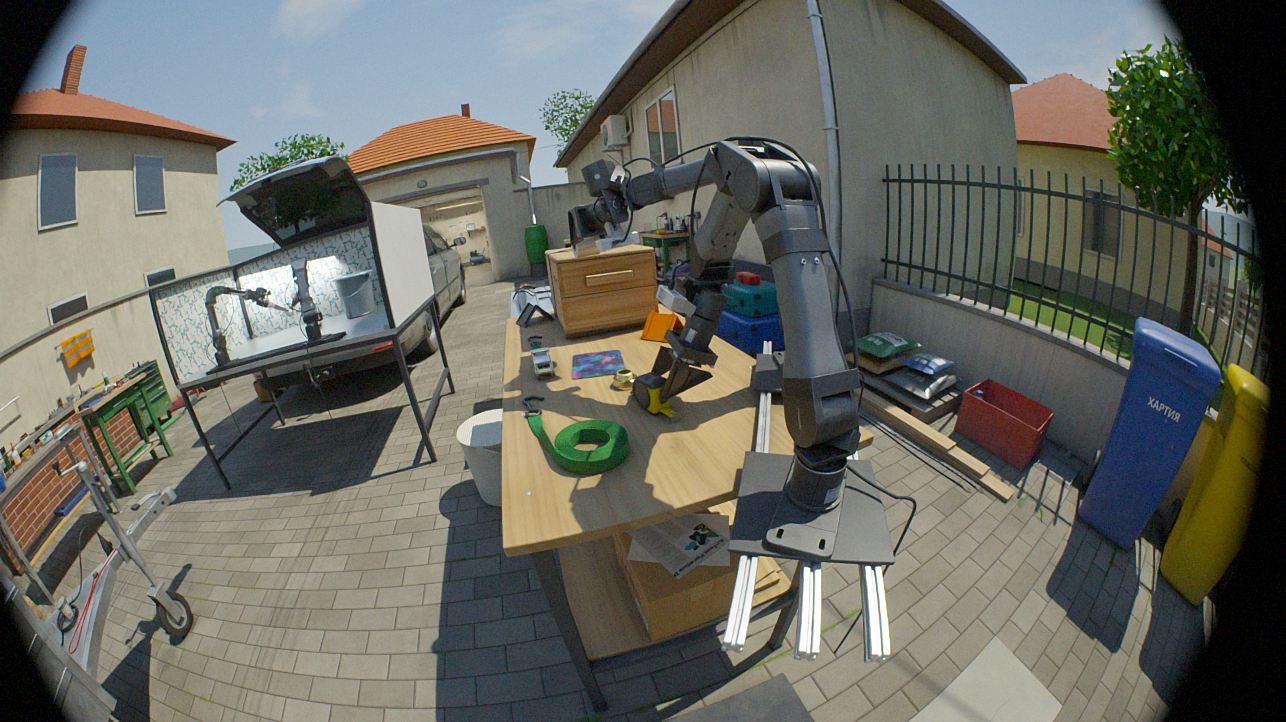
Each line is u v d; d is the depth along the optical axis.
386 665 0.822
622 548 0.781
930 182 1.885
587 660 0.616
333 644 0.849
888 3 1.740
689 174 0.649
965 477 1.258
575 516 0.474
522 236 7.935
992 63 2.052
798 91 2.286
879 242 2.474
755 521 0.397
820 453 0.378
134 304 2.296
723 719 0.626
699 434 0.626
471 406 2.505
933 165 2.378
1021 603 0.627
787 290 0.373
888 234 2.391
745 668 0.809
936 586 0.854
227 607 0.838
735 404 0.705
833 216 2.298
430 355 3.665
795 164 0.363
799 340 0.368
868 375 2.128
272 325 2.175
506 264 8.057
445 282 4.564
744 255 3.691
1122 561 0.431
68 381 1.101
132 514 1.110
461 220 12.651
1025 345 1.391
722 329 3.099
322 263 2.170
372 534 1.380
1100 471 0.660
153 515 0.722
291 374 2.475
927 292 2.093
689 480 0.520
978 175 2.577
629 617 0.751
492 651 0.918
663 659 0.878
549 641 0.958
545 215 7.901
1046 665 0.384
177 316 1.319
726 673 0.806
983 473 1.190
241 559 1.103
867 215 2.363
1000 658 0.513
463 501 1.600
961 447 1.448
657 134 5.005
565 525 0.460
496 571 1.226
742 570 0.344
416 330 3.092
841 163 2.167
